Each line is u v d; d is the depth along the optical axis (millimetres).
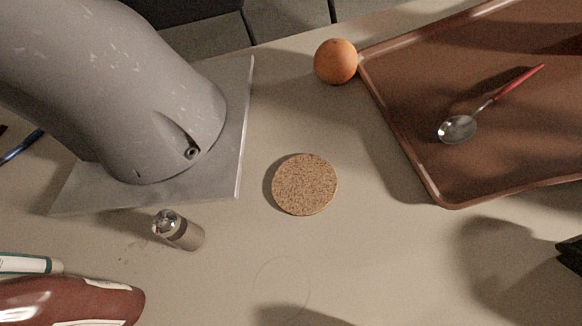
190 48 1996
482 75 484
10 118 695
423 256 370
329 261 391
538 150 405
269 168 485
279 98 562
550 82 453
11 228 535
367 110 503
